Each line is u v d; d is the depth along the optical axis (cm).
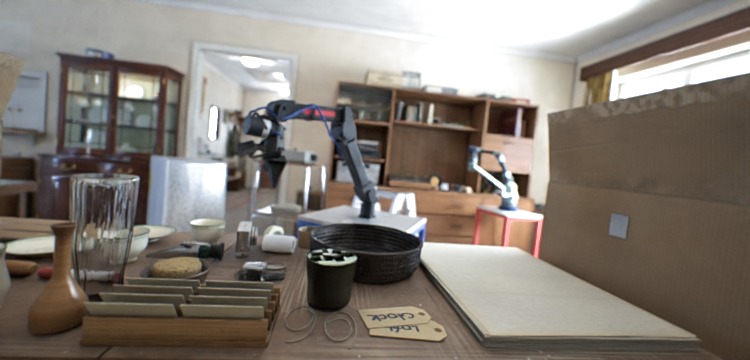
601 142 77.8
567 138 89.3
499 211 276.6
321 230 80.5
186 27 319.6
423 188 334.0
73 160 273.3
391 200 306.3
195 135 330.2
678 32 238.1
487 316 50.2
